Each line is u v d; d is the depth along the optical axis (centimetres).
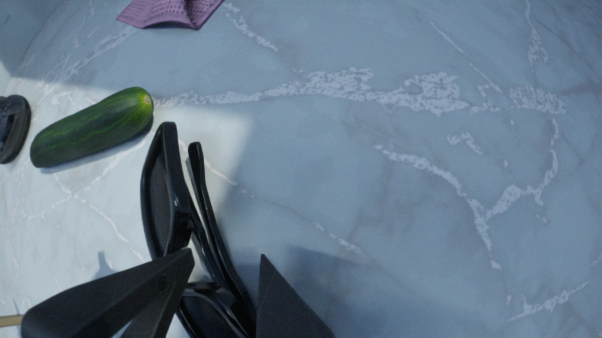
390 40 15.9
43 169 18.5
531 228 11.2
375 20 16.5
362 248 12.6
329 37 16.6
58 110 20.6
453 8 16.2
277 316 6.1
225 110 16.0
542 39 14.4
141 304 6.5
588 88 12.5
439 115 13.9
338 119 14.7
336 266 12.6
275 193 14.1
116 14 23.7
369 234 12.8
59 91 21.8
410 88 14.7
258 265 13.1
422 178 13.1
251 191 14.3
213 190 14.6
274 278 8.4
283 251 13.2
